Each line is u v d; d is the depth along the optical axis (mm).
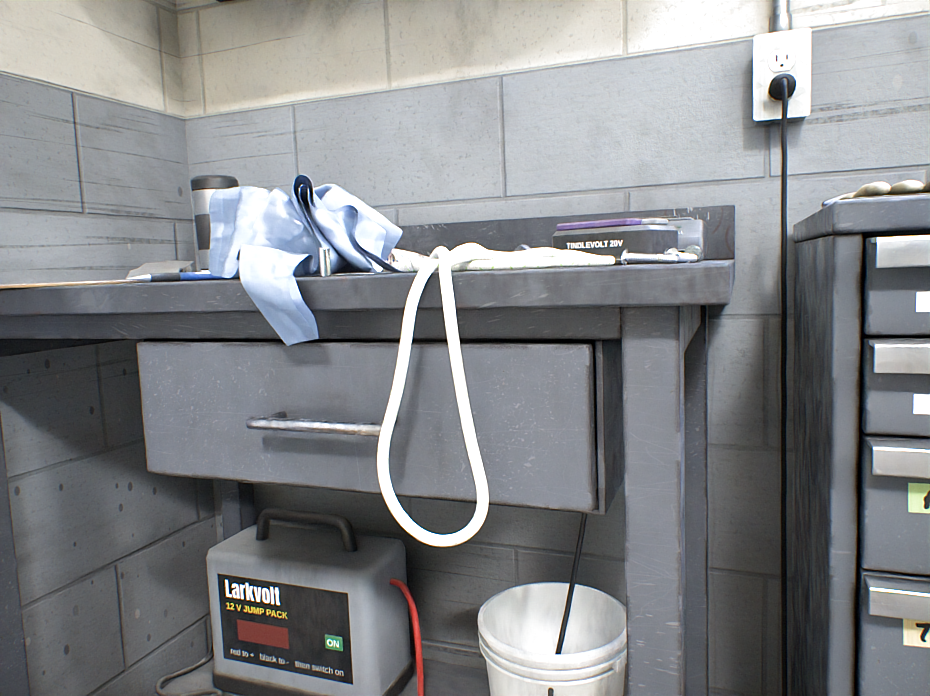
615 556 1174
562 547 1206
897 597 571
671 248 562
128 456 1265
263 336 696
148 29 1307
